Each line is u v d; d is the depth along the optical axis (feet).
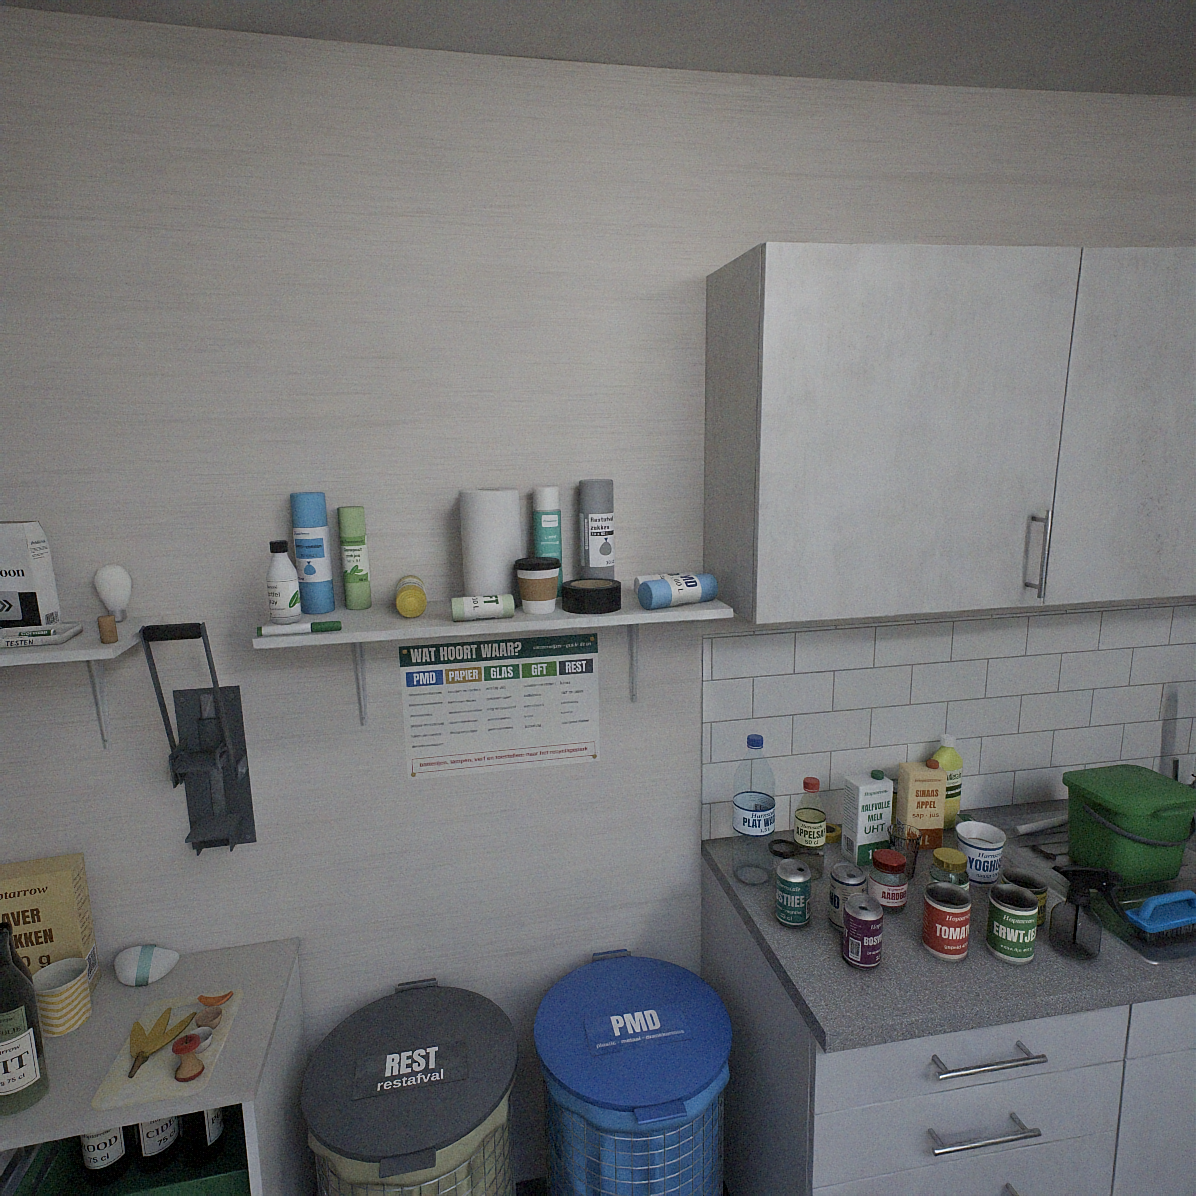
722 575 5.228
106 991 5.077
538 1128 6.267
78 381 4.626
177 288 4.632
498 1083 4.716
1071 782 5.573
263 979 5.132
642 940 6.127
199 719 5.090
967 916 4.617
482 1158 4.788
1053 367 4.774
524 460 5.221
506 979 5.955
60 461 4.688
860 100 5.203
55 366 4.590
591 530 5.155
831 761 6.123
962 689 6.231
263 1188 4.452
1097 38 4.764
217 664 5.087
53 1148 5.266
